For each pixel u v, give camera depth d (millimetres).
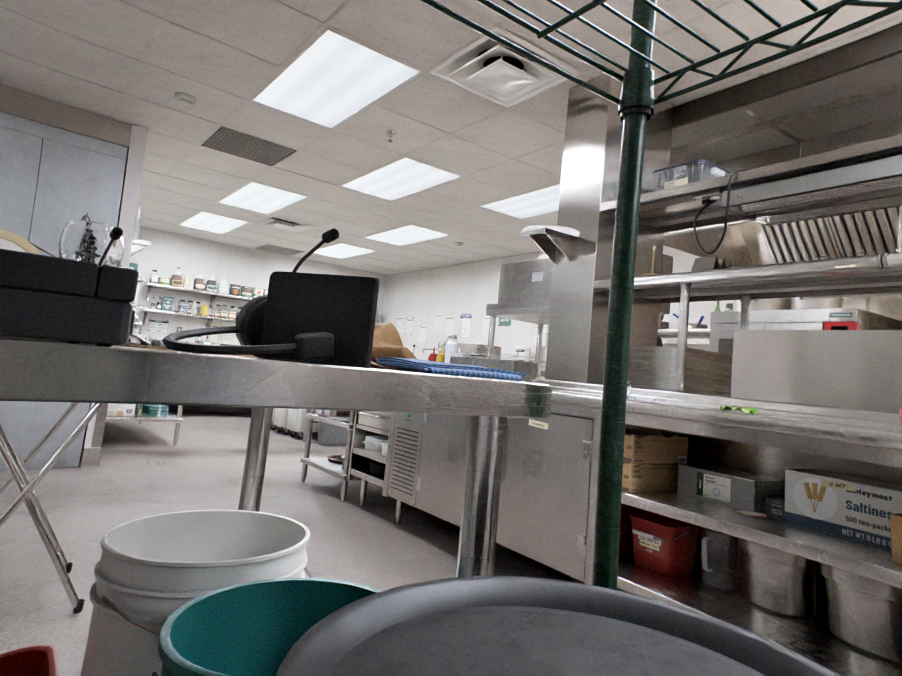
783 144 3720
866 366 2209
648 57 668
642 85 659
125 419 5545
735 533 1912
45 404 4386
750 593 2097
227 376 465
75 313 444
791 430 1792
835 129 3484
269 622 809
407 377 560
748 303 3016
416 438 3380
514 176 5021
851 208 2603
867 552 1756
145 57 3629
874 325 4112
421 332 9843
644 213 3270
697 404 2528
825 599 2142
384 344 825
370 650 400
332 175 5467
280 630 813
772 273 2395
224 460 5189
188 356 449
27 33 3571
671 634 474
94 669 860
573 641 443
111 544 961
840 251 4825
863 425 2061
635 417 2249
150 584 839
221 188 6281
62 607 2173
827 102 3191
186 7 3070
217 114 4358
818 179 2361
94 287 451
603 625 478
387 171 5195
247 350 515
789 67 3085
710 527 1976
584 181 3281
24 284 428
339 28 3094
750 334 2545
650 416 2200
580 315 3175
